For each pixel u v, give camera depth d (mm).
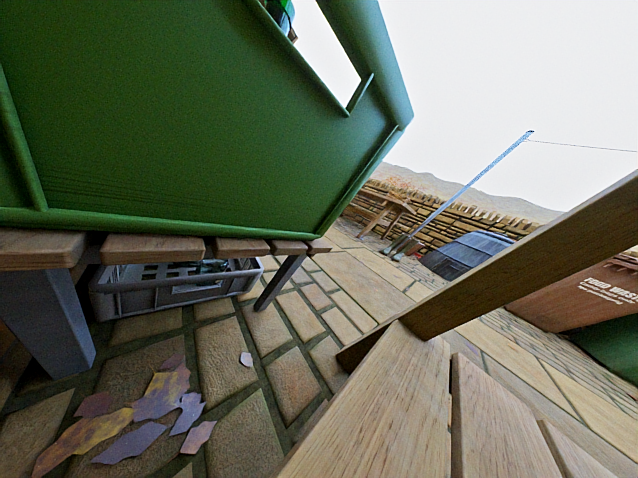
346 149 174
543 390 616
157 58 77
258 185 152
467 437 161
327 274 795
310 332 441
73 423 194
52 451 171
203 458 207
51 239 96
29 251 86
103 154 90
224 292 413
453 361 273
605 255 169
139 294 281
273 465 220
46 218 92
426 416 164
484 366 617
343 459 114
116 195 105
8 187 80
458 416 181
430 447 141
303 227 239
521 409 222
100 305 251
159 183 112
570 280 1293
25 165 76
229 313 404
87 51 67
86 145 84
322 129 144
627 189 163
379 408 153
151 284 271
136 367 254
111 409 210
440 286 1412
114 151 91
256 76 98
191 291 336
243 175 138
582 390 728
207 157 115
